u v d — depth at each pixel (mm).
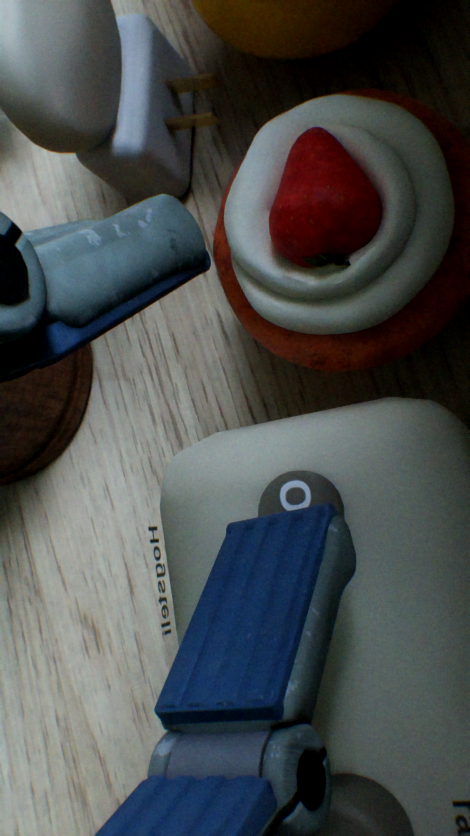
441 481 156
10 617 287
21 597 286
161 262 107
